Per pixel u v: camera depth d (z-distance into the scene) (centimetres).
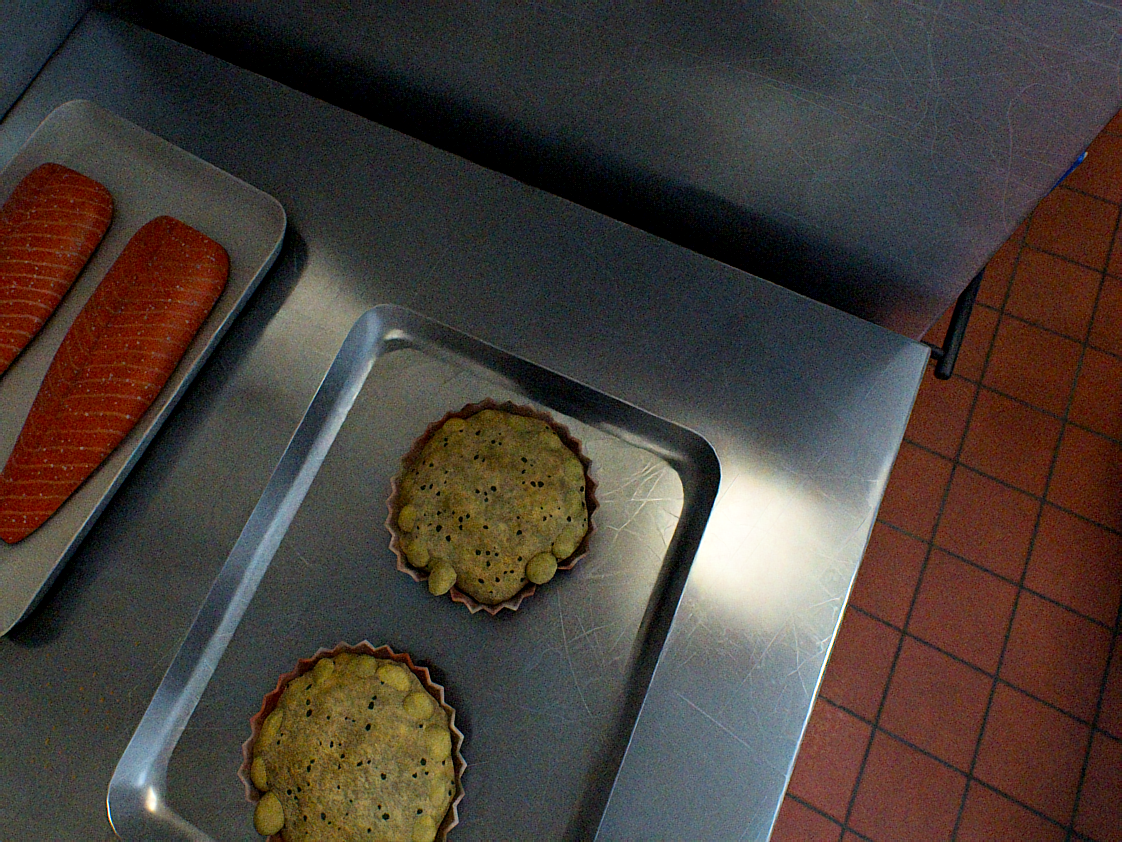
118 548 42.8
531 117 45.9
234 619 40.6
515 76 43.3
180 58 54.9
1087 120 28.7
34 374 46.9
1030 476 125.0
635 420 41.2
